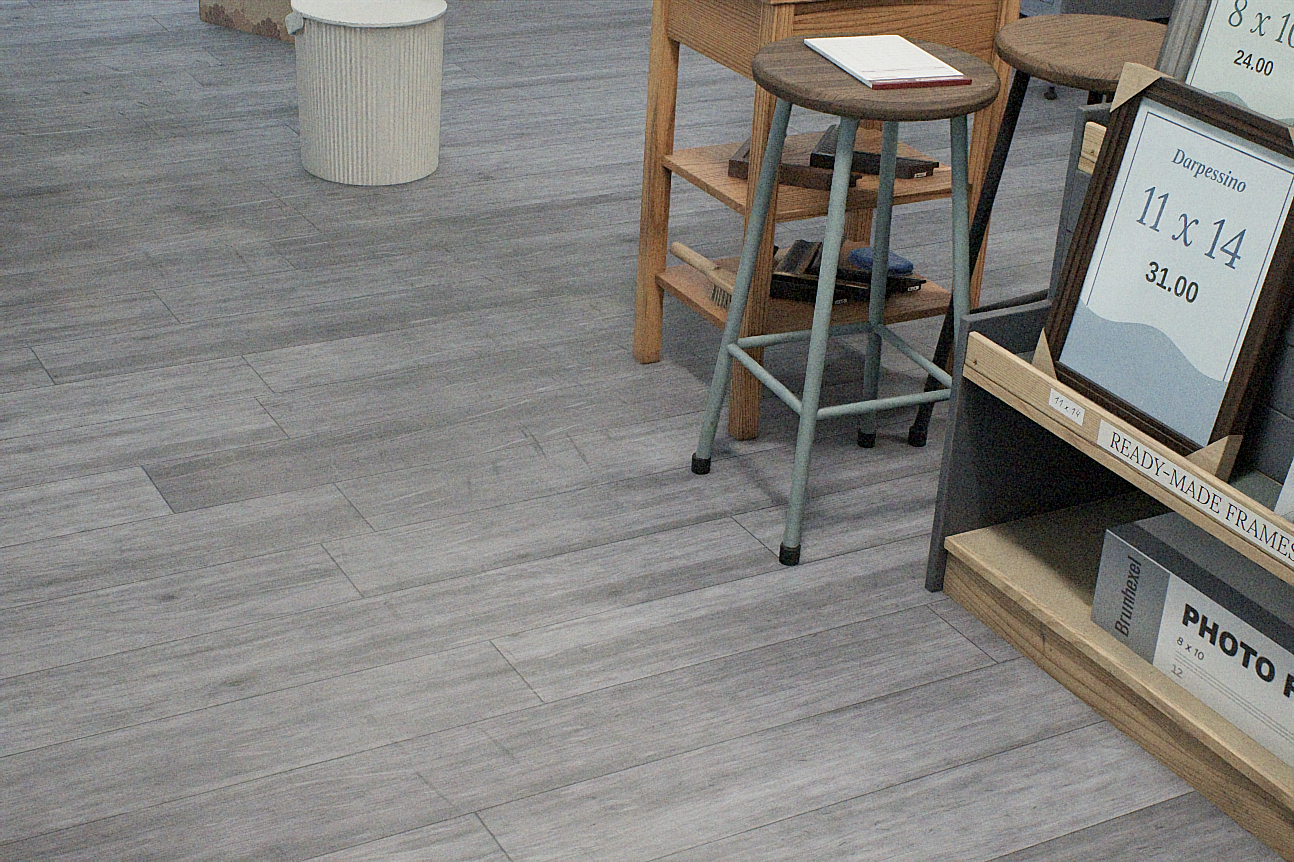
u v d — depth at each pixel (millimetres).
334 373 3258
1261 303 2246
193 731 2358
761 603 2686
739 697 2482
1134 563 2432
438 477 2957
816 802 2299
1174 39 2472
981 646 2618
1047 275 3816
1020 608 2592
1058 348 2519
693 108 4644
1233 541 2210
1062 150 4509
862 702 2487
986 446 2665
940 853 2228
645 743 2385
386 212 3930
